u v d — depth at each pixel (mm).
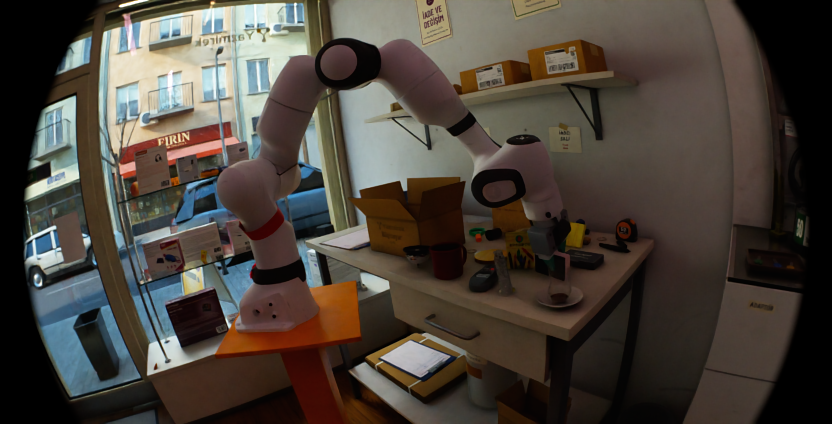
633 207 1004
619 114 957
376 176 2145
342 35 2062
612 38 879
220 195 658
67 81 1090
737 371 429
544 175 693
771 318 365
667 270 941
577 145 1114
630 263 819
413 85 643
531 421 984
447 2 1350
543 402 1141
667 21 704
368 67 600
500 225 1314
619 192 1034
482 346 825
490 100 1275
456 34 1376
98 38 1158
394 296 1090
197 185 4546
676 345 936
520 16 1112
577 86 912
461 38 1363
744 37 500
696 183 803
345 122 2282
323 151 2511
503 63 1034
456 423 1249
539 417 1172
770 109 498
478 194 739
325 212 5727
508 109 1300
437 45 1480
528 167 688
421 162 1788
